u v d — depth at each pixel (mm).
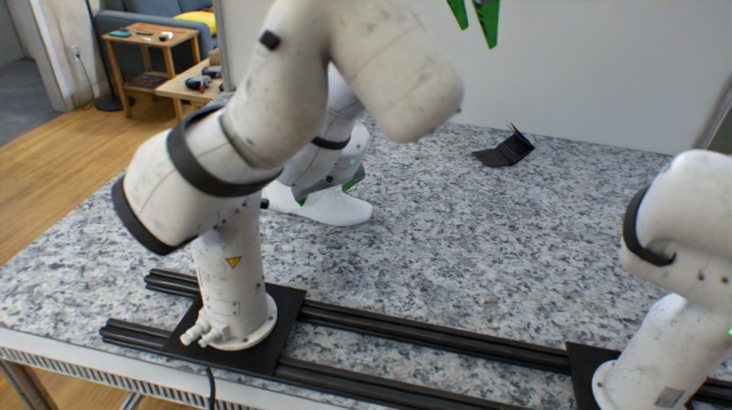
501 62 1359
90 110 3231
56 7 2938
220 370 690
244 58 1512
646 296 889
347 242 960
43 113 3143
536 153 1359
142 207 443
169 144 395
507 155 1310
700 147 1369
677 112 1342
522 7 1261
